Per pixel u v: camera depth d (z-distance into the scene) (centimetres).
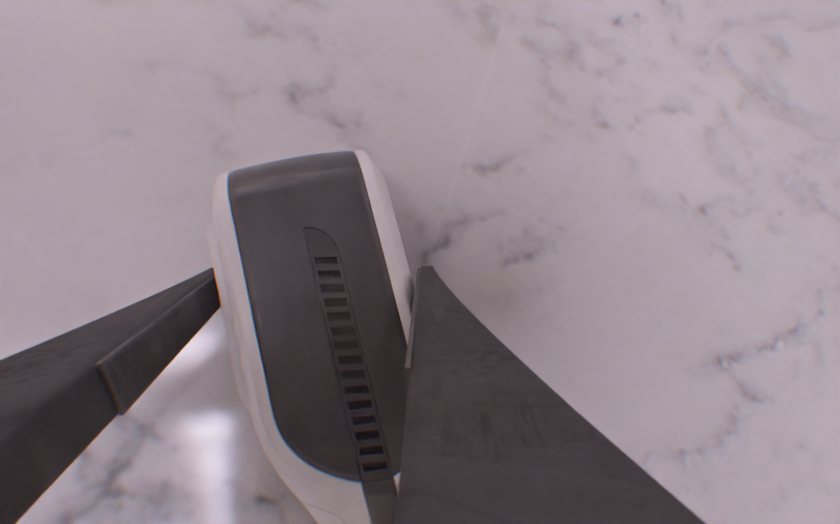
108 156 16.3
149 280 15.6
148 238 15.9
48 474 6.8
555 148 20.0
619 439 17.7
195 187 16.6
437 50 19.9
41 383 7.1
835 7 25.6
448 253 18.0
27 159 15.7
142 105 16.9
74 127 16.2
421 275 11.2
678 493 17.7
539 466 5.1
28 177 15.6
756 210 21.4
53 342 8.4
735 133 22.1
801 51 24.3
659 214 20.3
